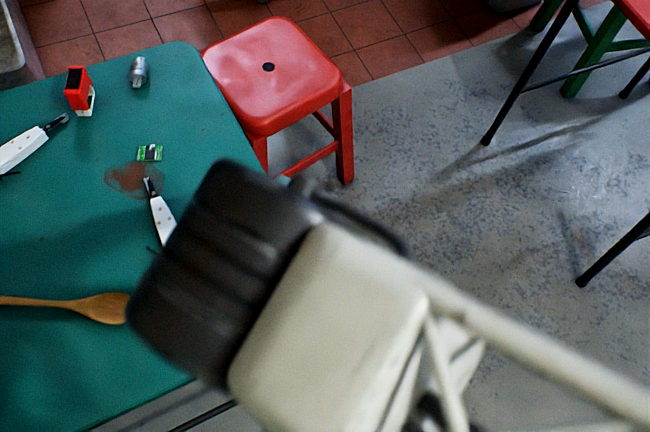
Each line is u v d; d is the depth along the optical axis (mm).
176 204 917
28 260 862
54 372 789
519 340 176
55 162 943
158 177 939
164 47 1069
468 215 1764
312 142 1865
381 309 199
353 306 205
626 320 1630
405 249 244
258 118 1338
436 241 1717
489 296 1644
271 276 242
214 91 1027
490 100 1979
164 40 2036
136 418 1449
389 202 1773
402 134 1896
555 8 2045
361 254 214
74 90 934
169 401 1471
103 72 1034
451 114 1944
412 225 1739
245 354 228
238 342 241
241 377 223
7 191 914
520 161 1867
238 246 242
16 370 788
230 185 250
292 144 1857
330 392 198
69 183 926
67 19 2058
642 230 1393
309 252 228
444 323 209
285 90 1382
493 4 2160
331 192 1780
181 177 941
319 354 206
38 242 876
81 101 950
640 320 1633
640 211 1799
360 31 2102
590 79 2042
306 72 1412
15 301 818
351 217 270
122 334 817
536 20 2110
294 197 244
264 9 2131
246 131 1361
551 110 1970
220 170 259
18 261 861
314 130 1887
